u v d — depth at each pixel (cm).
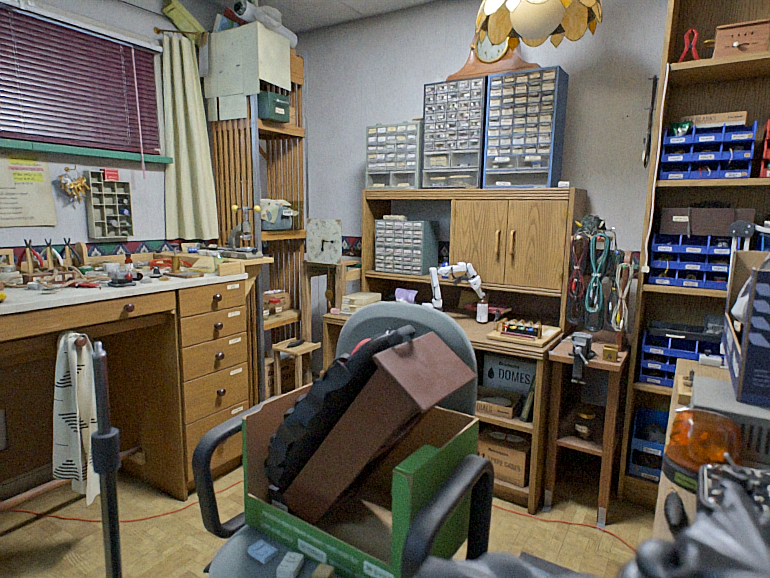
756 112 190.9
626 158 219.3
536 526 190.9
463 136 229.2
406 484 85.1
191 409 199.2
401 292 245.2
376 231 262.2
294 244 287.1
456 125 241.7
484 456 211.7
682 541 32.9
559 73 205.1
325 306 322.9
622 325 188.3
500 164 239.3
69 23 202.4
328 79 298.2
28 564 168.9
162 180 248.8
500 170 222.1
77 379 159.6
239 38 237.1
